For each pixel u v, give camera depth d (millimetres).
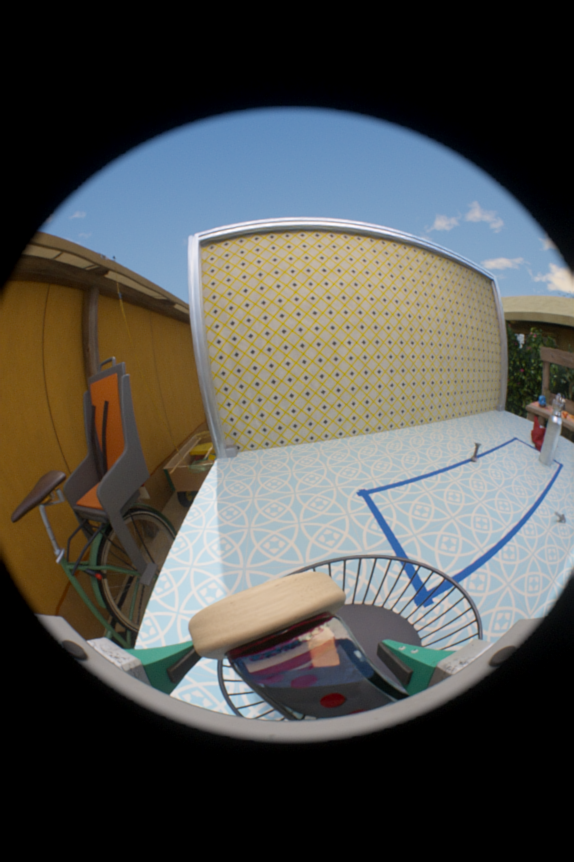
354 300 609
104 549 402
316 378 692
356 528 344
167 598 199
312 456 661
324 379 694
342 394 716
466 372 717
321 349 661
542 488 198
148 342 1612
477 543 208
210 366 648
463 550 211
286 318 620
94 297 674
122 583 710
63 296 432
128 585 472
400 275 574
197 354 597
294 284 582
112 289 836
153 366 1731
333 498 444
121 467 529
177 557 293
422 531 291
